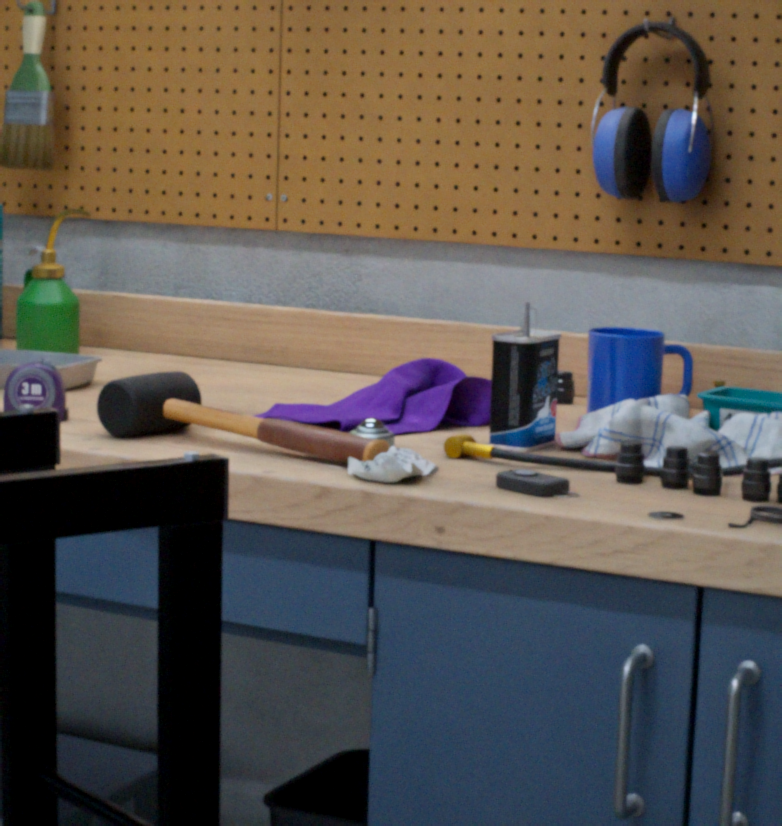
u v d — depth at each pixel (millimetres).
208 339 2606
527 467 1933
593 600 1744
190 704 1376
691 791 1724
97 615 2798
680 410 1993
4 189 2755
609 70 2278
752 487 1795
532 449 2014
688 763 1727
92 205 2691
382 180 2490
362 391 2236
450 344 2449
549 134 2382
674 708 1722
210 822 1399
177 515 1349
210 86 2586
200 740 1385
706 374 2306
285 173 2551
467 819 1827
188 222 2625
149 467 1332
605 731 1754
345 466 1911
